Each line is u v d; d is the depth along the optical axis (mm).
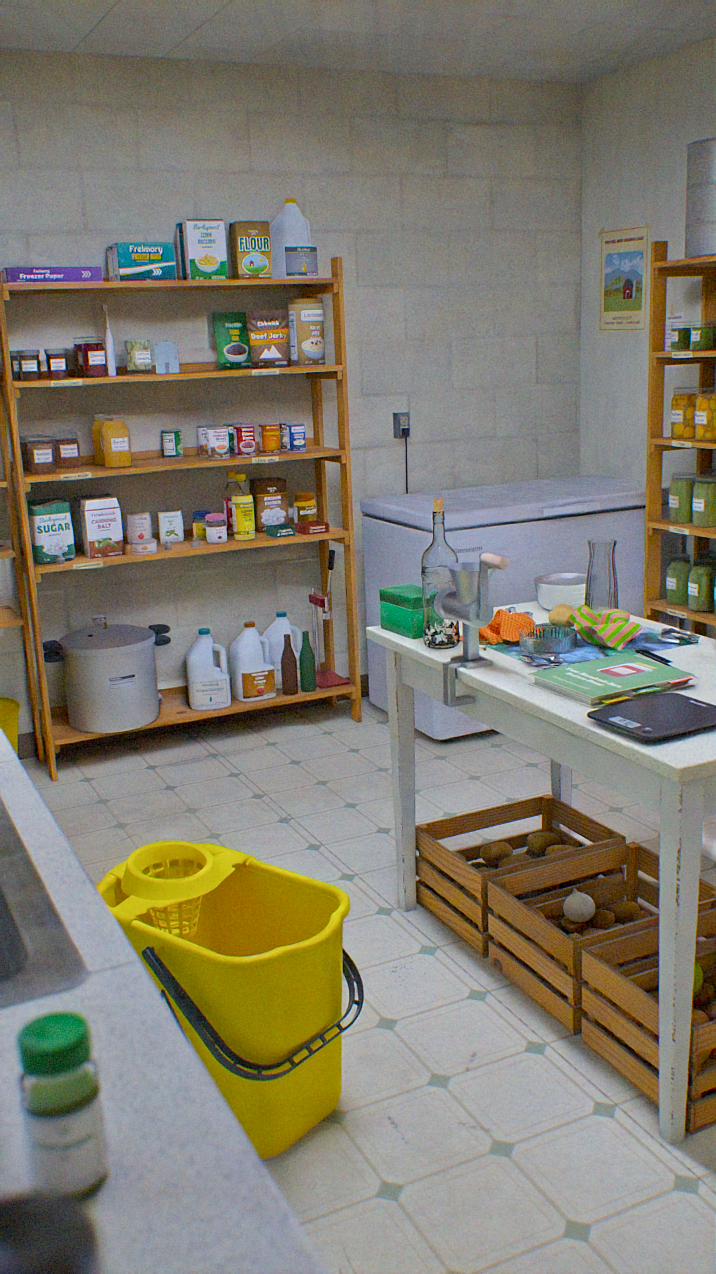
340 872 3241
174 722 4170
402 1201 1995
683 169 4233
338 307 4124
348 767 4036
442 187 4502
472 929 2776
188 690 4273
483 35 3858
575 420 4996
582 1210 1956
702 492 4027
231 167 4138
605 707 2115
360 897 3090
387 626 2811
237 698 4352
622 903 2806
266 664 4369
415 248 4508
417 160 4436
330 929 2055
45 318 3975
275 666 4443
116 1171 766
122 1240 706
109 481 4185
